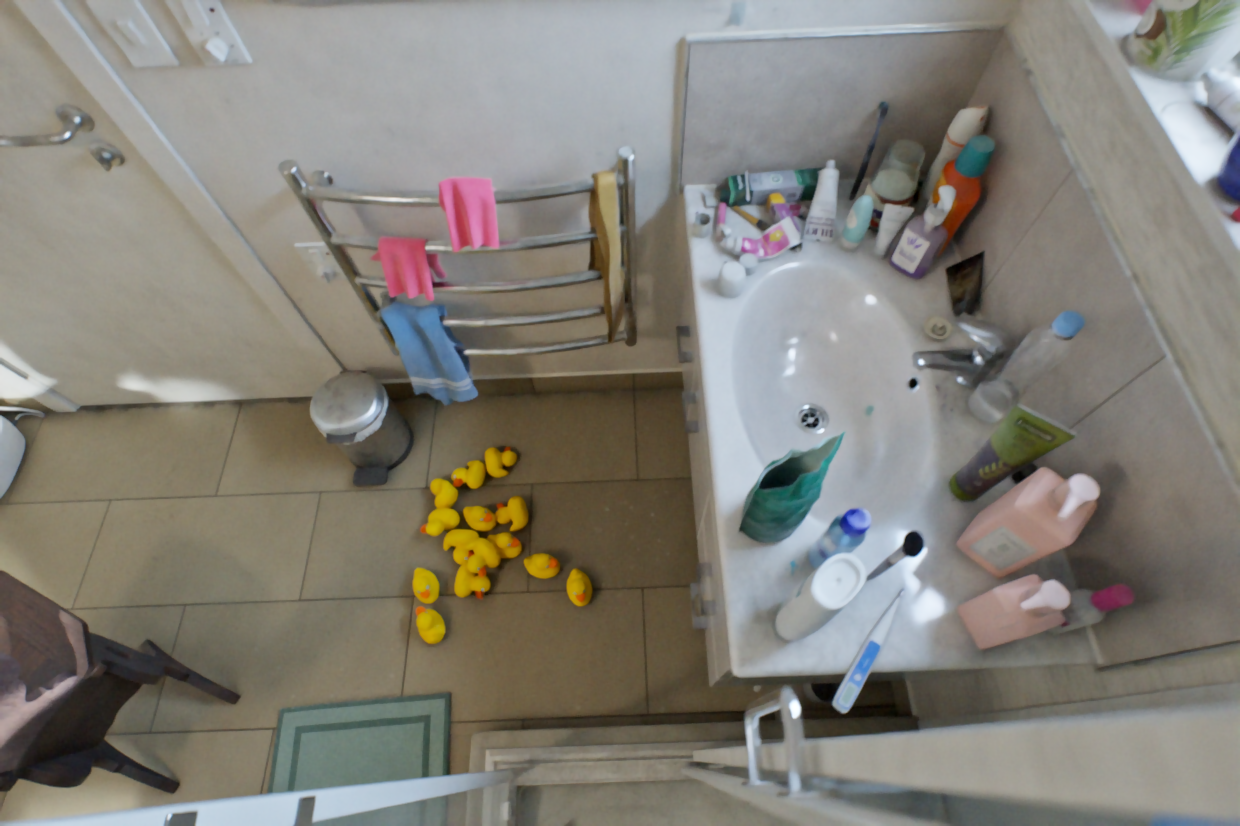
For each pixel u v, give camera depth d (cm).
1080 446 88.8
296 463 190.6
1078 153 88.3
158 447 194.1
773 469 88.9
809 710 156.8
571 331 173.0
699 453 132.2
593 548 176.6
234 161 121.2
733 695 158.7
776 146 120.8
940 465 100.0
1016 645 87.7
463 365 158.2
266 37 100.8
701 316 114.2
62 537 181.7
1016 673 107.6
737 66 106.5
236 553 178.4
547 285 135.2
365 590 172.8
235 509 184.4
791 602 76.7
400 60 104.8
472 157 122.1
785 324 123.5
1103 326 83.7
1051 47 93.0
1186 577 72.5
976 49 105.2
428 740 155.1
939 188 103.7
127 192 127.4
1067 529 76.5
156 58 102.4
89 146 117.1
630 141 120.0
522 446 191.5
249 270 146.0
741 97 111.5
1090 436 86.8
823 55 105.2
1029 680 104.1
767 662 87.4
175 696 161.6
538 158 122.8
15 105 110.1
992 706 115.4
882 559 93.5
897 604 89.5
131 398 197.5
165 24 98.6
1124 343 80.2
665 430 192.8
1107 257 82.5
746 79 108.6
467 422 195.6
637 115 115.2
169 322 164.7
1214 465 68.5
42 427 198.2
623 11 99.0
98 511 185.1
